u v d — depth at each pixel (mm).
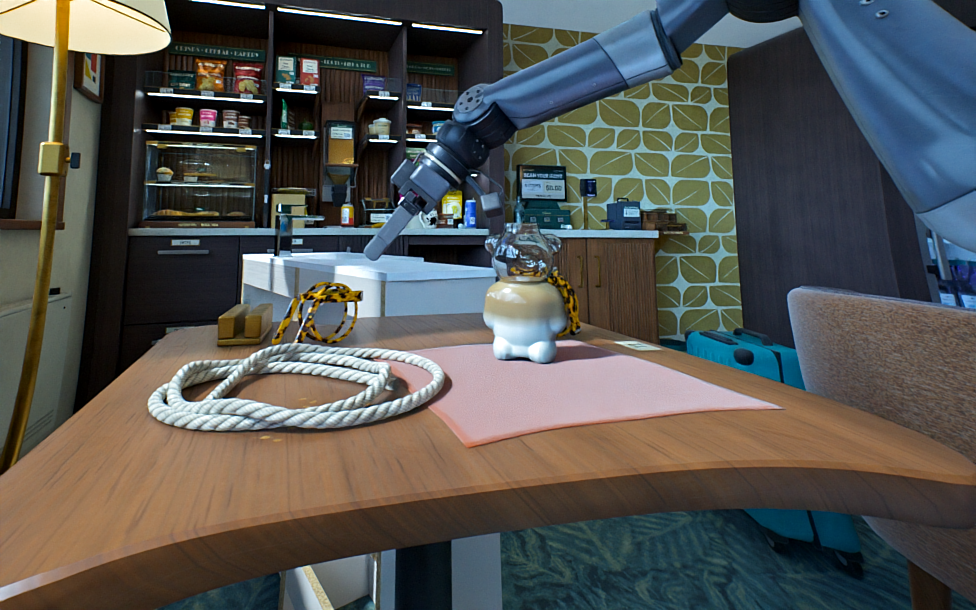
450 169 677
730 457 349
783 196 3591
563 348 656
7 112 1945
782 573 1588
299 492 294
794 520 1640
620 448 355
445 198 3236
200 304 2479
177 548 259
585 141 3691
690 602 1421
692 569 1533
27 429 1730
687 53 3989
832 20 479
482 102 670
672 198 3827
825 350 1335
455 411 421
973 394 1155
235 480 309
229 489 299
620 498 321
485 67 2989
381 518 284
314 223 2880
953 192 434
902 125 452
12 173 1933
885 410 1246
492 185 2882
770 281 3668
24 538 278
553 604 1360
